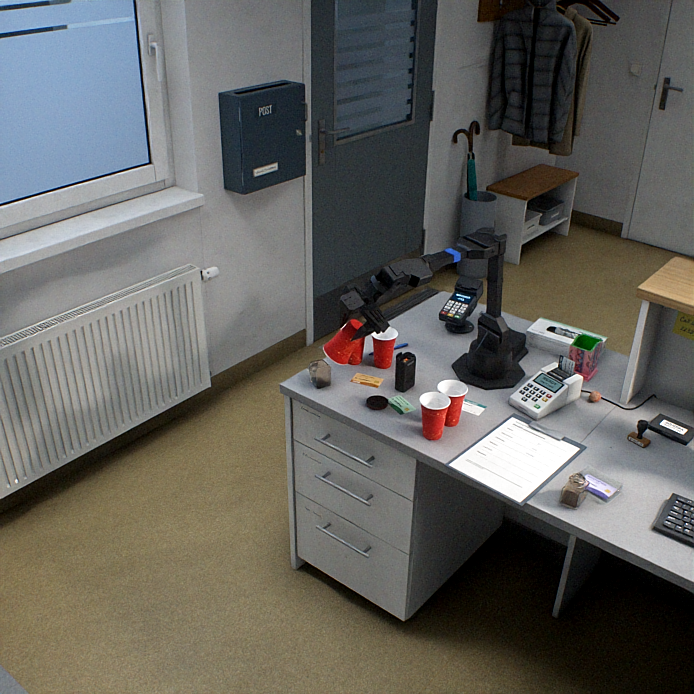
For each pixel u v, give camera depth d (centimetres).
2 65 237.6
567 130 442.8
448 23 394.1
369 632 243.5
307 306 383.8
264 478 305.8
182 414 340.5
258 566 265.7
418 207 430.9
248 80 304.1
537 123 432.3
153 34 273.4
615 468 197.6
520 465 196.7
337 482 231.3
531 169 518.3
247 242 336.6
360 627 245.1
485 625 247.5
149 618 244.1
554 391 216.9
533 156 521.7
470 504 248.0
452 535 245.3
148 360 302.1
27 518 280.0
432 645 240.0
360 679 228.3
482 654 237.7
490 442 204.6
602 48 497.1
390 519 223.0
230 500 293.9
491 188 481.5
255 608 249.8
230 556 269.1
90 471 304.7
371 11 455.8
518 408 218.1
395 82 378.4
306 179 350.3
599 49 498.6
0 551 265.2
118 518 282.6
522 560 272.8
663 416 215.7
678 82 475.8
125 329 287.6
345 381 228.0
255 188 312.1
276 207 343.2
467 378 230.1
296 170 327.3
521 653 238.4
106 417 296.0
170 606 248.7
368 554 236.5
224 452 318.8
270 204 339.5
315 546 252.7
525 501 185.1
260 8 295.4
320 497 239.7
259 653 234.8
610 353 248.2
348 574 247.6
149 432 328.3
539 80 421.6
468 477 192.1
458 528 247.2
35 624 239.2
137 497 292.9
